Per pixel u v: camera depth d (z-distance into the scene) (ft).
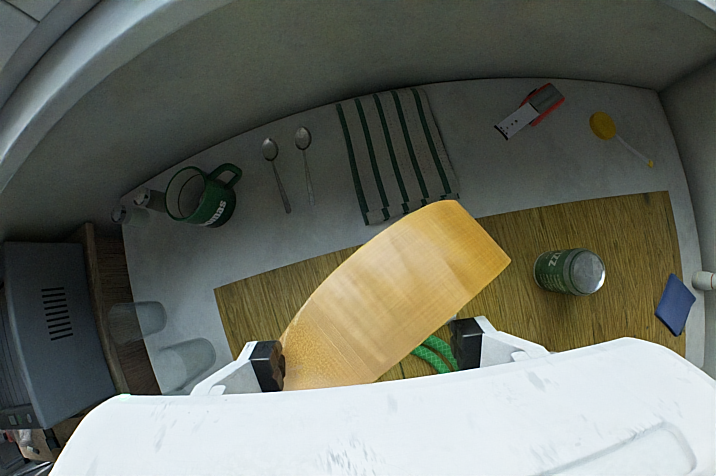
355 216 1.469
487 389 0.240
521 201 1.501
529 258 1.533
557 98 1.227
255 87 1.047
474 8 0.822
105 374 1.400
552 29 0.948
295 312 1.502
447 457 0.183
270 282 1.477
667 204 1.542
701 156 1.370
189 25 0.536
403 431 0.206
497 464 0.173
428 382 0.256
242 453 0.183
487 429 0.201
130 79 0.606
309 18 0.738
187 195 1.262
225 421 0.211
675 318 1.597
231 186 1.334
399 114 1.342
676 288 1.572
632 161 1.502
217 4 0.357
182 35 0.562
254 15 0.628
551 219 1.515
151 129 0.962
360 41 0.953
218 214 1.289
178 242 1.421
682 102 1.315
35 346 0.847
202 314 1.478
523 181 1.489
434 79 1.381
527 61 1.251
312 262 1.478
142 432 0.186
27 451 1.491
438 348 1.505
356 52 1.024
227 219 1.400
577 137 1.470
